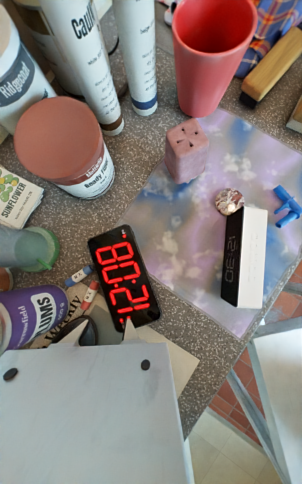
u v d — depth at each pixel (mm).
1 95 185
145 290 229
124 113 286
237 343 250
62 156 193
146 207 270
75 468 56
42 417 69
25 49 187
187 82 225
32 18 190
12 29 167
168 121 283
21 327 171
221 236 263
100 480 54
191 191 268
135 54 200
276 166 271
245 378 1091
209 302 255
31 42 251
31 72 194
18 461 57
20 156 192
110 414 71
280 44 250
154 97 261
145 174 276
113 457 59
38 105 197
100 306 258
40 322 196
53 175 189
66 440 63
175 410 74
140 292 230
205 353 250
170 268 261
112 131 273
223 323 252
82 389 80
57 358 96
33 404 74
